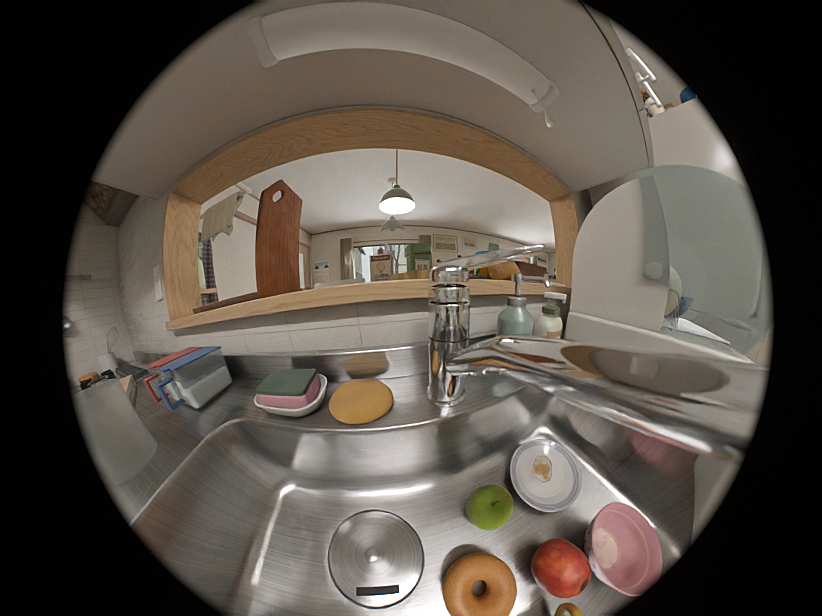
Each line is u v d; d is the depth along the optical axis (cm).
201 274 20.3
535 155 21.8
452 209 214.4
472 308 28.2
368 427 14.3
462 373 12.8
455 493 14.4
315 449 12.6
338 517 8.7
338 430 13.2
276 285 23.1
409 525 9.3
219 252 53.0
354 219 226.7
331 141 18.3
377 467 15.4
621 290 11.9
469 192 155.7
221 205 22.9
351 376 23.4
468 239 324.8
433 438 16.0
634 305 9.5
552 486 9.4
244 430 9.1
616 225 9.7
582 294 21.3
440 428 15.9
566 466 11.2
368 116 13.7
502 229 281.4
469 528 7.8
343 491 13.5
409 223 280.1
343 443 13.3
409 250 42.5
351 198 156.0
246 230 79.8
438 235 307.9
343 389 19.2
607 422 9.6
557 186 29.1
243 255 83.8
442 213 232.7
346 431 13.4
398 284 21.7
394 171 114.3
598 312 17.6
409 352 24.8
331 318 22.7
